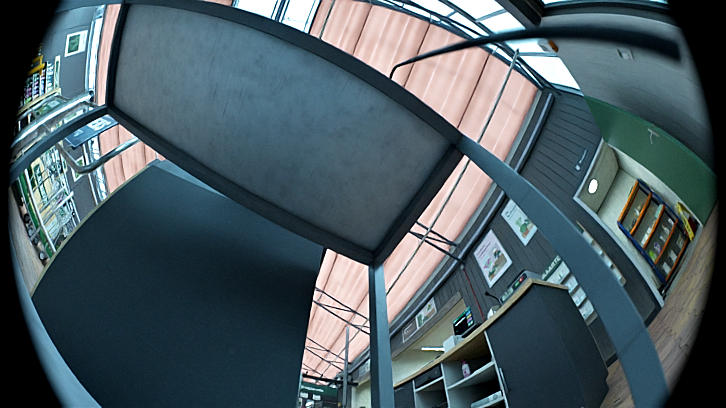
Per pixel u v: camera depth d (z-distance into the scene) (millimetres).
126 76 259
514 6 1191
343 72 341
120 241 263
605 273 80
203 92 336
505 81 2525
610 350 743
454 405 1036
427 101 3894
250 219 552
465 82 3463
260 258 469
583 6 567
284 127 389
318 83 350
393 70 346
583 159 1876
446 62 3451
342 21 3755
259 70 329
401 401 1544
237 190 433
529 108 3142
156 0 168
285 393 259
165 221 391
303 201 472
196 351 235
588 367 414
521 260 2761
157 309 239
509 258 3022
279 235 555
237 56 309
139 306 214
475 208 4316
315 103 368
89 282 139
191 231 420
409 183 451
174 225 401
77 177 2023
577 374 387
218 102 351
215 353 254
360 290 6343
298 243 562
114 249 239
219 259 409
